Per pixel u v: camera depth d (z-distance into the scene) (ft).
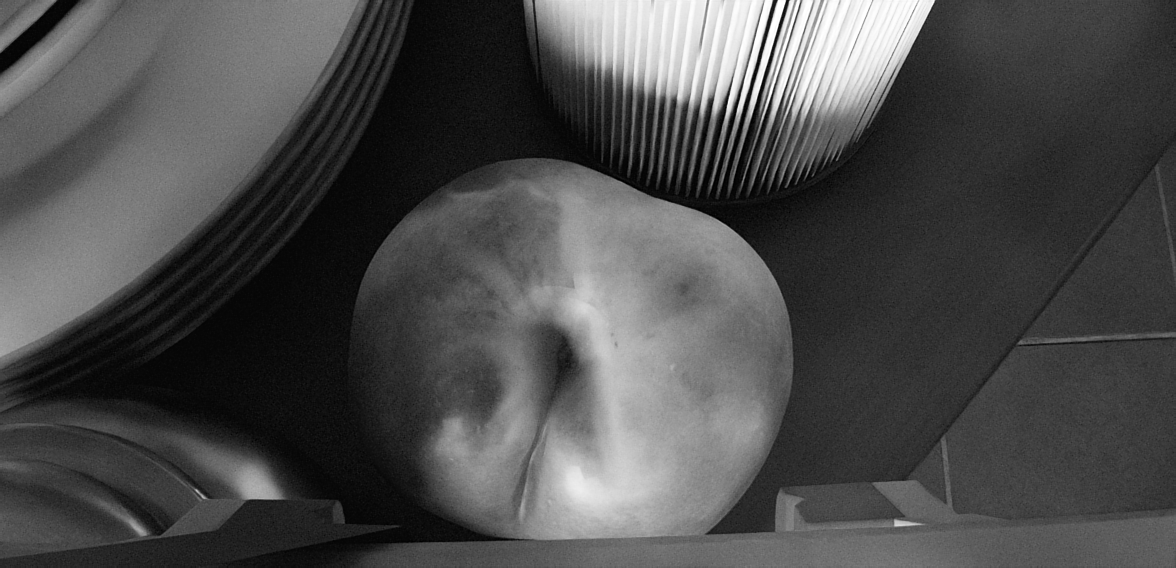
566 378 0.812
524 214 0.798
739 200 1.055
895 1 0.776
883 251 1.057
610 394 0.784
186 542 0.205
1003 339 1.035
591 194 0.822
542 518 0.818
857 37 0.799
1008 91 1.097
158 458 0.709
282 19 0.913
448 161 1.080
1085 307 4.339
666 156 1.001
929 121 1.089
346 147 1.002
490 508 0.812
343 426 1.018
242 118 0.887
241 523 0.376
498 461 0.782
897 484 0.406
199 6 0.948
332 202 1.071
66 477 0.648
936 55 1.107
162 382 1.028
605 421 0.782
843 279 1.050
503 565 0.231
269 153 0.872
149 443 0.772
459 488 0.797
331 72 0.890
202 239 0.887
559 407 0.792
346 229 1.064
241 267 0.948
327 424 1.018
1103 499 4.153
